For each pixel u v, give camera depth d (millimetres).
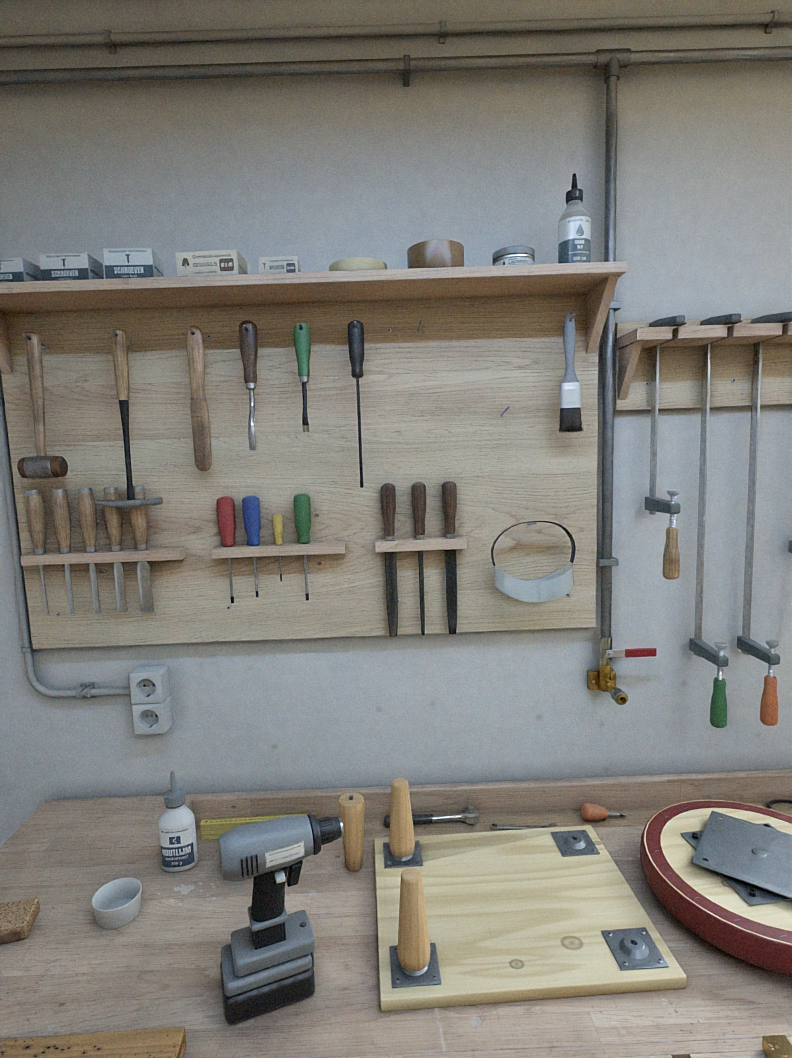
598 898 899
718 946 798
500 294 1107
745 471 1201
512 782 1258
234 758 1264
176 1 1079
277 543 1152
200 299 1067
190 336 1080
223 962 766
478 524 1177
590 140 1118
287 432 1150
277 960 755
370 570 1186
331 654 1238
